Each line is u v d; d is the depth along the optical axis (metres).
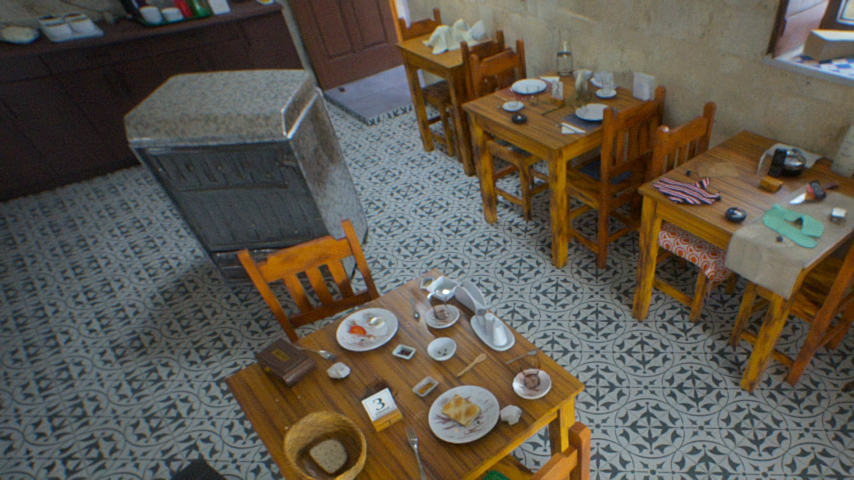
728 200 2.137
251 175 2.567
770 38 2.276
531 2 3.177
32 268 3.306
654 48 2.715
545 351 2.654
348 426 1.388
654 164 2.345
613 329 2.740
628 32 2.780
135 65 3.844
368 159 4.137
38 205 3.815
